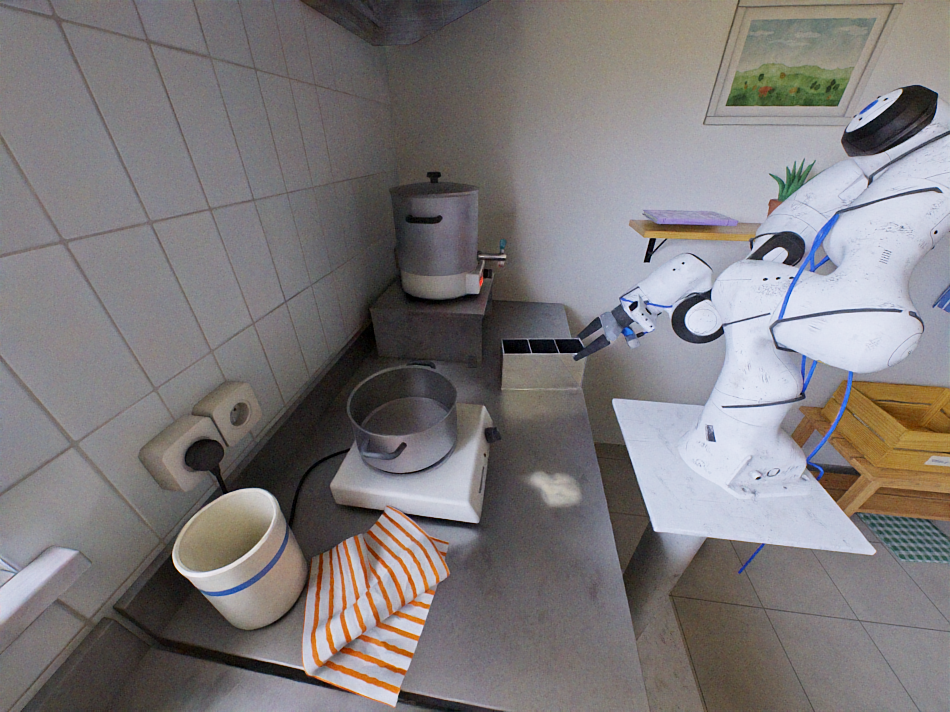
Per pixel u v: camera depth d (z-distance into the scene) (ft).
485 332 3.983
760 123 3.410
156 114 1.415
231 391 1.788
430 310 3.198
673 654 3.681
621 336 4.933
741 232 3.500
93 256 1.240
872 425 4.131
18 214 1.037
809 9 2.953
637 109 3.541
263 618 1.513
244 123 1.868
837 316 1.406
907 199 1.405
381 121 3.615
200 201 1.647
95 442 1.286
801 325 1.515
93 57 1.187
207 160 1.666
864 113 1.684
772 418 1.812
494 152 3.940
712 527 1.835
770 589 4.245
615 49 3.317
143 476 1.472
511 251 4.517
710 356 4.895
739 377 1.828
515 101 3.657
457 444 2.224
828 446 5.419
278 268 2.228
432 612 1.604
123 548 1.407
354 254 3.246
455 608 1.618
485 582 1.715
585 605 1.624
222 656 1.512
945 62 3.009
